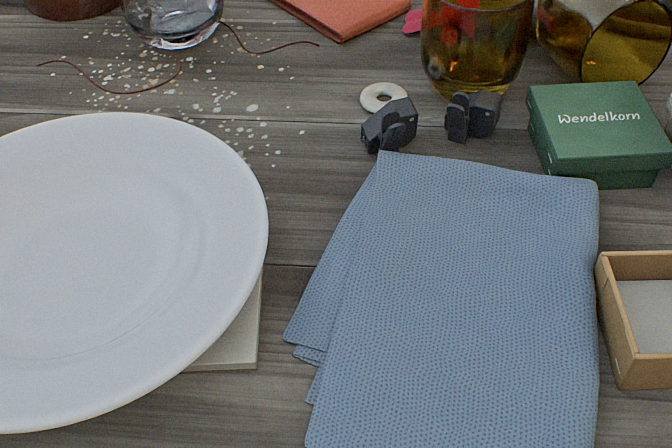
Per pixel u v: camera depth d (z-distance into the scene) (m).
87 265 0.396
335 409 0.338
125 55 0.567
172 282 0.378
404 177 0.439
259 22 0.601
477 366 0.348
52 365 0.327
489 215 0.419
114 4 0.614
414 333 0.363
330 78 0.537
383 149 0.458
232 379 0.356
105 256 0.400
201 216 0.395
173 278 0.381
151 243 0.406
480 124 0.470
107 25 0.601
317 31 0.585
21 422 0.301
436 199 0.428
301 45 0.570
